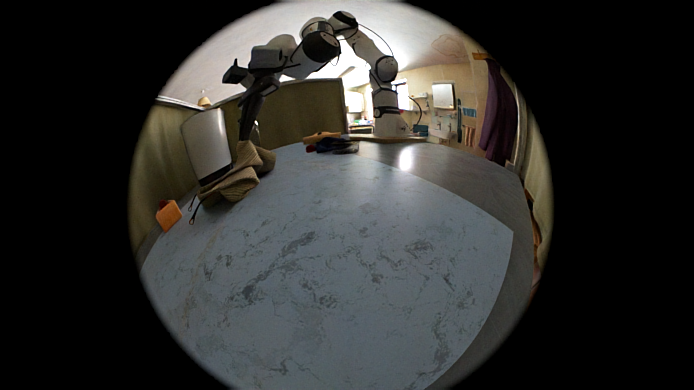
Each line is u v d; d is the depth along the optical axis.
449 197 0.110
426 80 1.635
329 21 0.170
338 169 0.211
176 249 0.077
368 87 3.239
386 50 1.153
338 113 1.054
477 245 0.058
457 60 0.694
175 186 0.315
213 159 0.361
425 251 0.067
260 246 0.086
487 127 0.439
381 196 0.126
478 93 0.394
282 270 0.069
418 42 0.689
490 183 0.127
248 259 0.075
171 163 0.270
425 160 0.228
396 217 0.097
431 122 2.144
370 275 0.062
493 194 0.102
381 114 0.479
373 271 0.064
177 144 0.299
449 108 1.530
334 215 0.109
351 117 4.199
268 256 0.078
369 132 1.437
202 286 0.050
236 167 0.165
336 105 1.007
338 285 0.059
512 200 0.082
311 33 0.122
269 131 0.905
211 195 0.148
